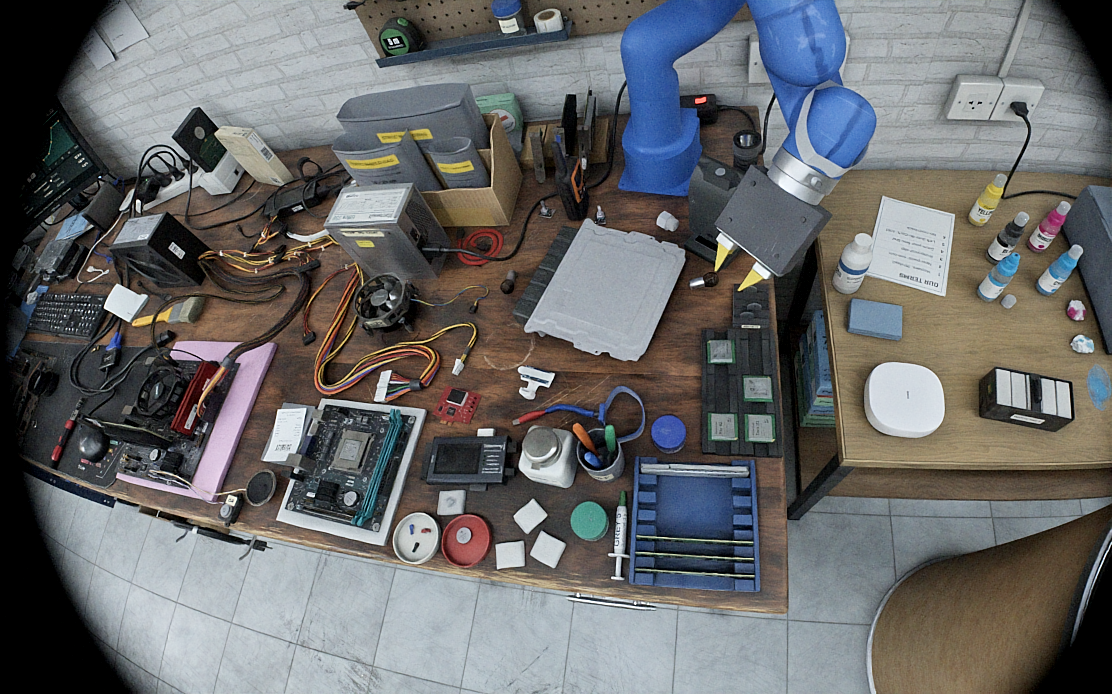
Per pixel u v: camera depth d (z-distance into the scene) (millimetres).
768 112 849
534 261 864
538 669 1355
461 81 1010
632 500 635
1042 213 912
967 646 750
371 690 1396
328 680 1429
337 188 1053
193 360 898
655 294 740
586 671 1331
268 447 773
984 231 920
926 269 904
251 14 900
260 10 892
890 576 1294
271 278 963
